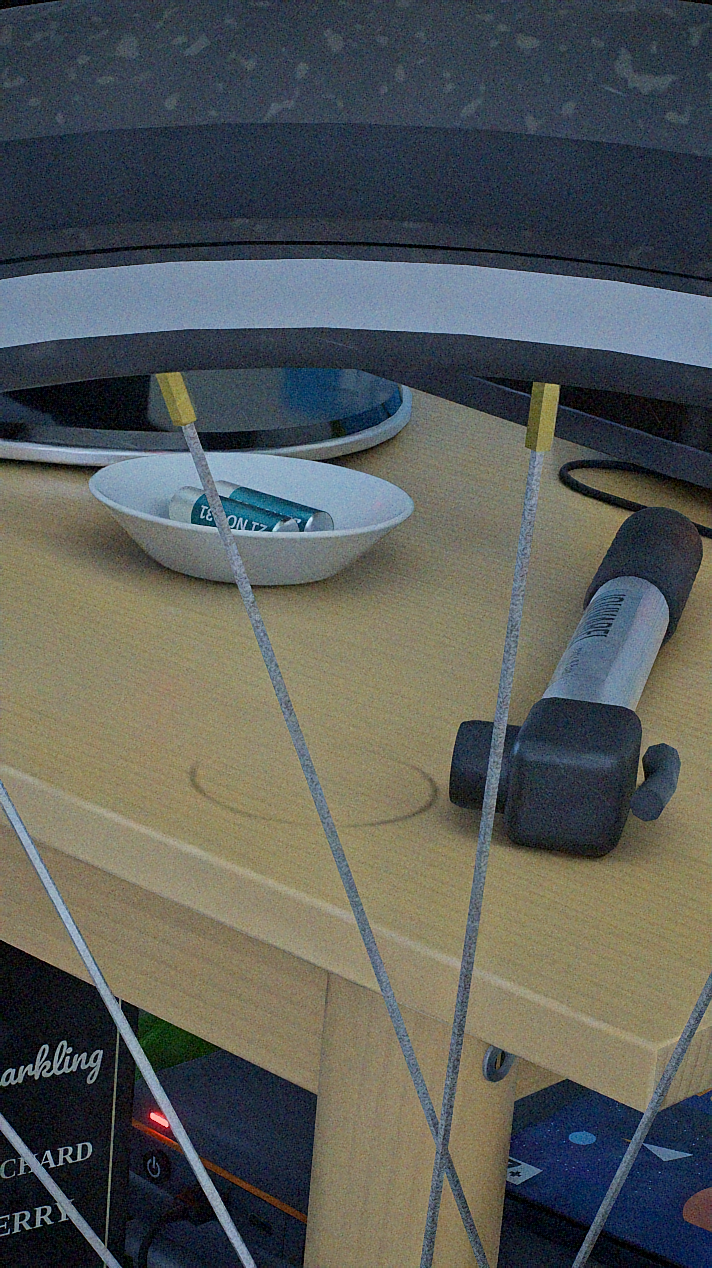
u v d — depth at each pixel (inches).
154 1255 46.71
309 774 17.83
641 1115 45.55
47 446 41.60
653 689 33.79
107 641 33.91
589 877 27.74
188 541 35.86
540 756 27.92
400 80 14.46
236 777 29.69
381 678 33.35
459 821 28.96
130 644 33.86
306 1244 29.82
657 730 32.31
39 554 37.36
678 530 36.99
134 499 38.00
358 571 37.78
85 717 31.16
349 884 18.28
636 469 44.64
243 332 15.54
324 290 15.29
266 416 43.33
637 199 14.29
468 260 15.01
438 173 14.49
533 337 15.11
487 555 39.10
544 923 26.51
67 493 40.55
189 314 15.56
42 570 36.62
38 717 31.02
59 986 37.88
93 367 16.02
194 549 35.99
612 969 25.59
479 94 14.36
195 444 16.61
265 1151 44.65
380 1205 28.74
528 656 34.67
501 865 27.86
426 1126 28.42
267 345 15.61
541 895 27.18
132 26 15.03
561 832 28.06
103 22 15.13
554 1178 43.23
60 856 32.13
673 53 14.29
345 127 14.52
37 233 15.31
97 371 16.05
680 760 31.36
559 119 14.27
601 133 14.24
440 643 34.91
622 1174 19.18
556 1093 47.33
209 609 35.54
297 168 14.67
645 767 29.07
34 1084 38.10
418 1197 28.65
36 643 33.61
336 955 26.51
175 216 15.02
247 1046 30.51
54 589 35.83
